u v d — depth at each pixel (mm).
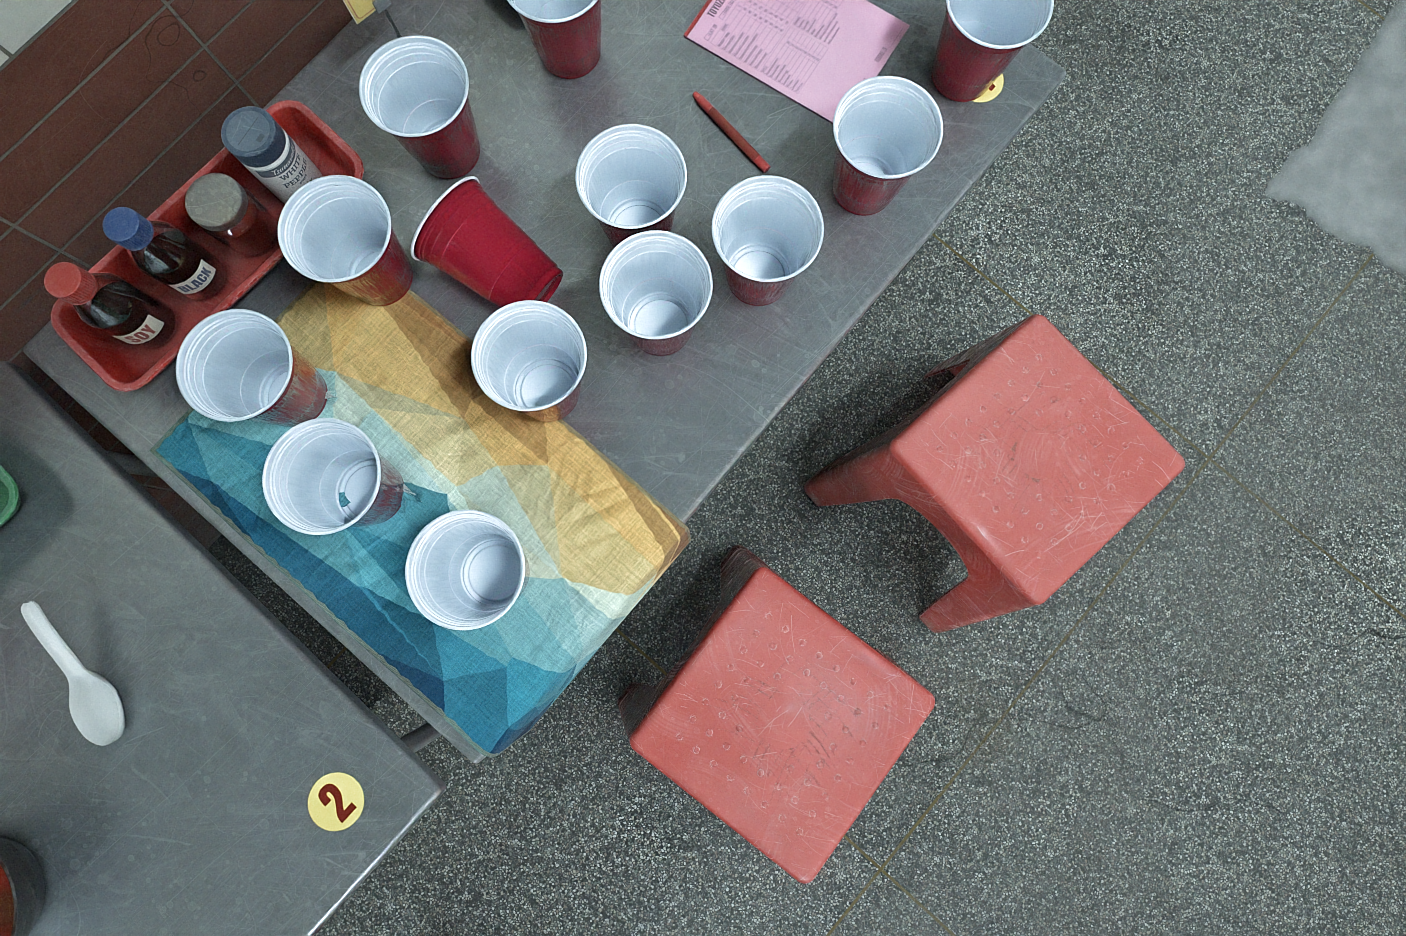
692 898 1459
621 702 1407
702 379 854
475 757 799
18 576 822
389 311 861
